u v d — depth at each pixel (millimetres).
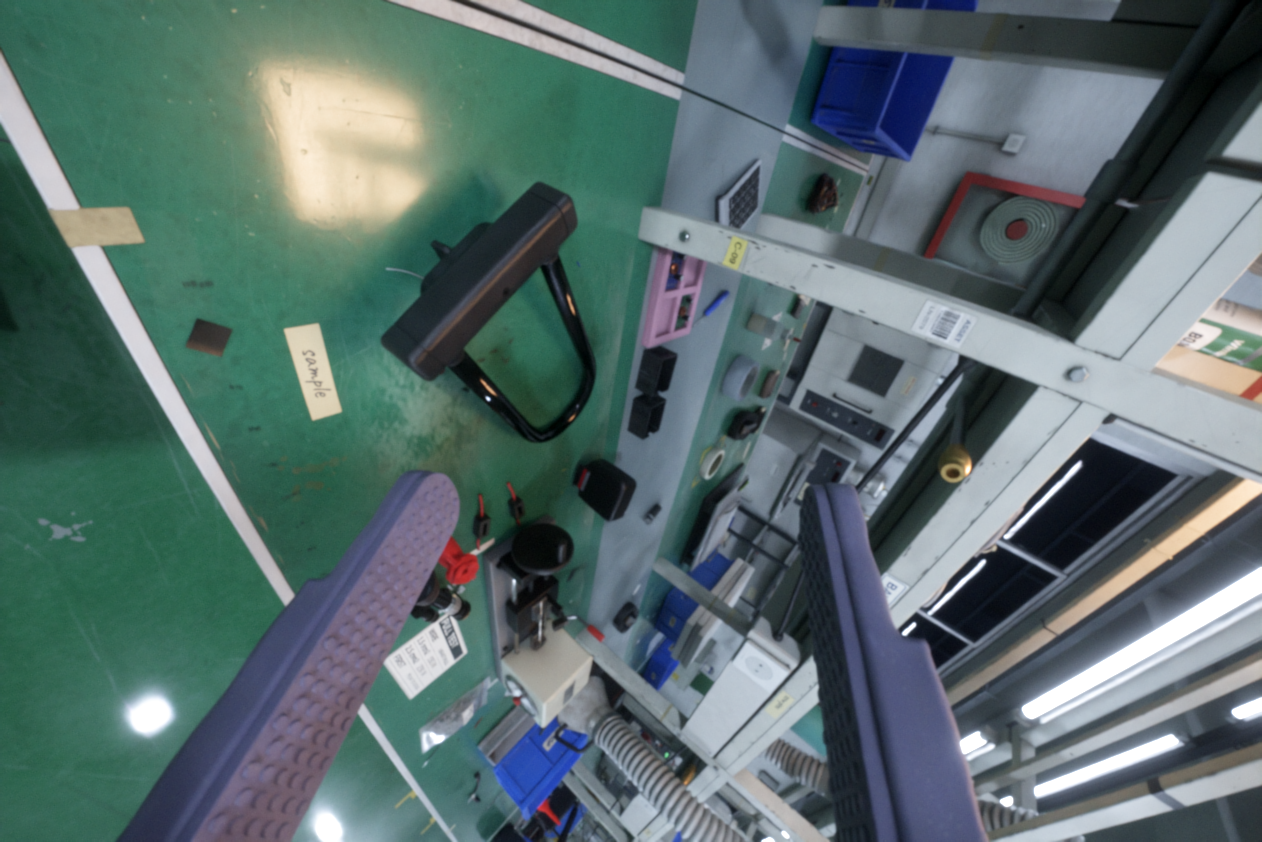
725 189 629
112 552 849
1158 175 437
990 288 592
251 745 74
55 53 159
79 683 905
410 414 400
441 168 310
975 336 351
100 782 1045
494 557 606
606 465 675
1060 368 322
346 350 323
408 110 274
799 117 690
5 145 524
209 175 216
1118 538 2596
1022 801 949
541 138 360
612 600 1235
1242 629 711
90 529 802
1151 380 290
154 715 1084
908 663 71
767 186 727
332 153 254
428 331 287
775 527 4385
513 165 354
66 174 178
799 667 655
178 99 193
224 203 226
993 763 1156
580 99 369
